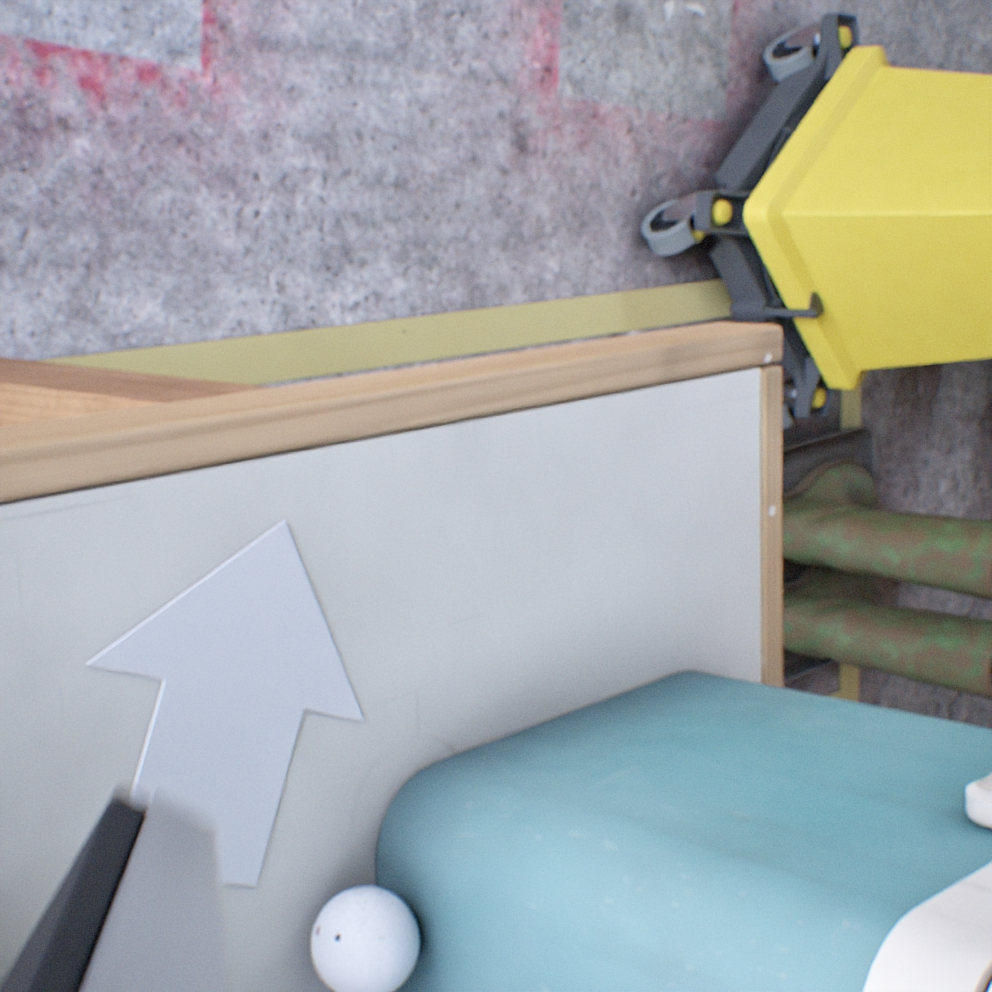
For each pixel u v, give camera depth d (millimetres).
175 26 1598
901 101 2092
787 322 2193
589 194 2027
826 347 2158
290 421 654
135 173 1584
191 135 1623
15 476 574
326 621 679
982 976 527
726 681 821
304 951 691
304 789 681
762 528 885
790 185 2054
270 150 1689
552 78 1961
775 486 887
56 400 1115
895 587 2615
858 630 2180
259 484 648
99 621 604
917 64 2490
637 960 609
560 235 1999
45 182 1521
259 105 1674
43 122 1514
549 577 771
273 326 1715
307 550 668
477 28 1869
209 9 1623
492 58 1890
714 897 596
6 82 1486
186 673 632
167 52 1595
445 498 719
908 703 2678
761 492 881
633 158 2076
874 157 2042
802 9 2281
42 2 1502
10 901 592
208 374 1664
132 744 620
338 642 685
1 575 575
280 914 679
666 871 615
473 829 677
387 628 703
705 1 2138
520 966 654
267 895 674
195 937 81
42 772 595
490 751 736
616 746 735
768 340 868
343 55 1742
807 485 2363
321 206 1742
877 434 2532
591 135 2018
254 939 671
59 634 594
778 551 895
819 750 719
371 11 1762
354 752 698
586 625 793
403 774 719
